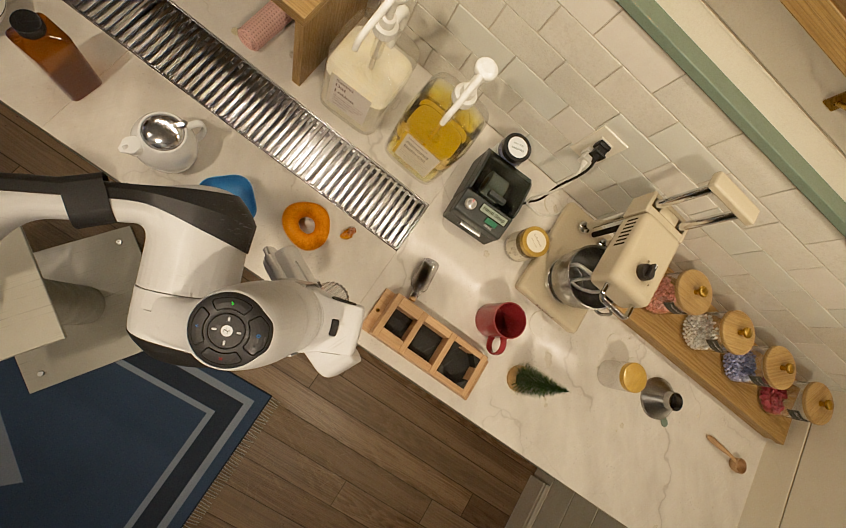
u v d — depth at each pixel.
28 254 0.905
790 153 0.732
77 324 1.431
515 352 1.046
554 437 1.054
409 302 0.925
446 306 1.000
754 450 1.271
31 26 0.645
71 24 0.812
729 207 0.767
